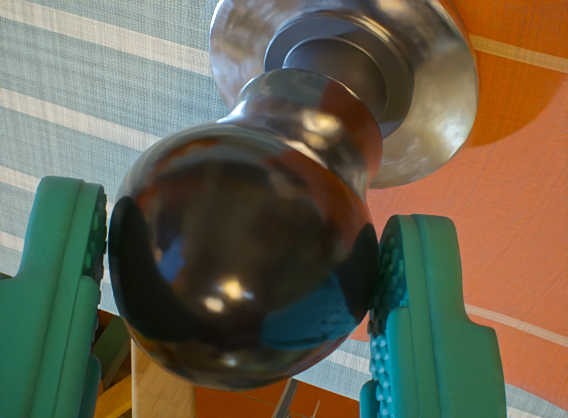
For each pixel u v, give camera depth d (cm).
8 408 12.3
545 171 22.0
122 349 139.9
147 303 14.9
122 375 174.7
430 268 15.1
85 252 14.4
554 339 25.6
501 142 21.8
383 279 16.4
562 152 21.4
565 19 19.1
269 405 201.7
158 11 22.9
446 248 15.4
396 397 13.6
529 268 24.3
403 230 15.7
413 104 20.5
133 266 15.1
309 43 20.0
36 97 26.6
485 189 23.0
